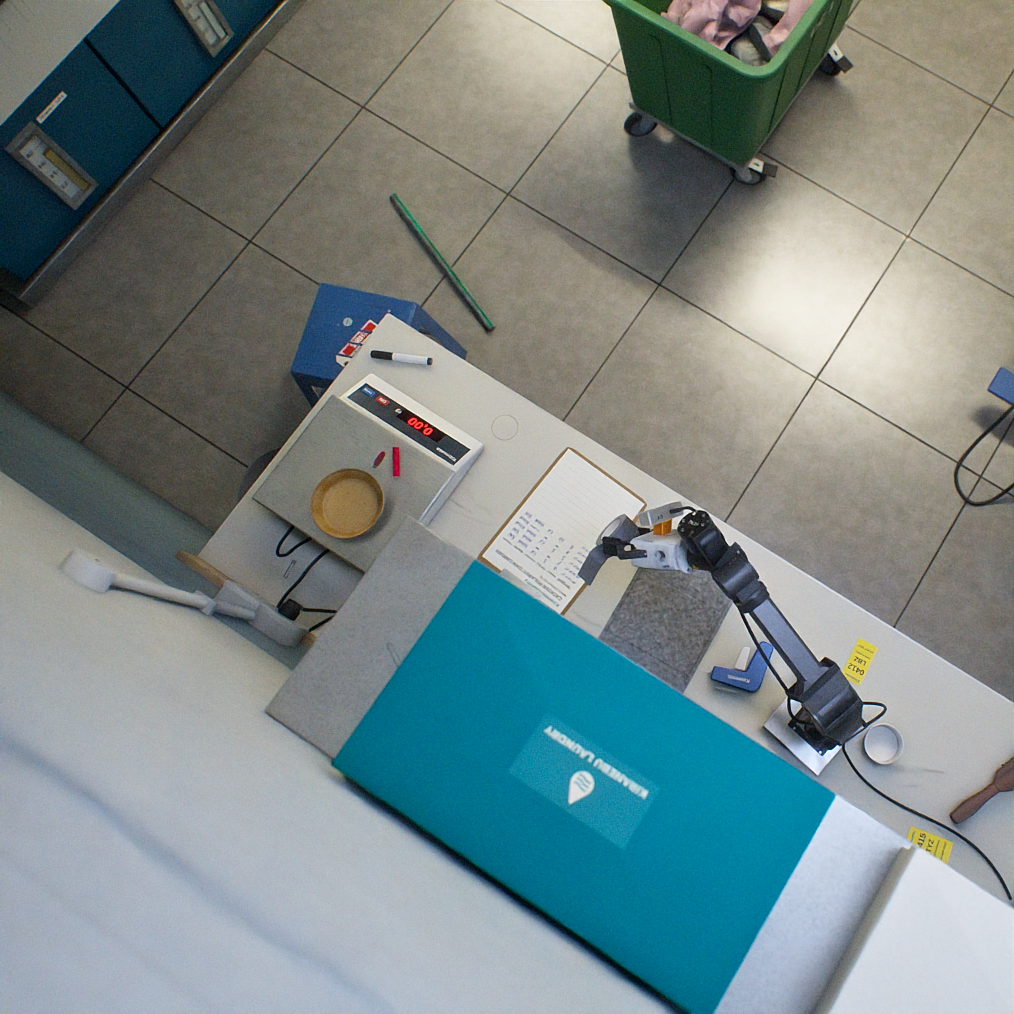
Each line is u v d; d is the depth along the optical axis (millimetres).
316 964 669
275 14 3394
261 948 642
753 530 3057
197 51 3237
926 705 2077
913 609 3012
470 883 1093
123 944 545
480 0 3515
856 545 3057
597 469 2180
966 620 3009
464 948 882
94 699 898
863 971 1105
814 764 2021
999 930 1120
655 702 1172
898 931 1116
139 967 534
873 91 3474
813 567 3034
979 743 2061
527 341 3191
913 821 2017
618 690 1174
